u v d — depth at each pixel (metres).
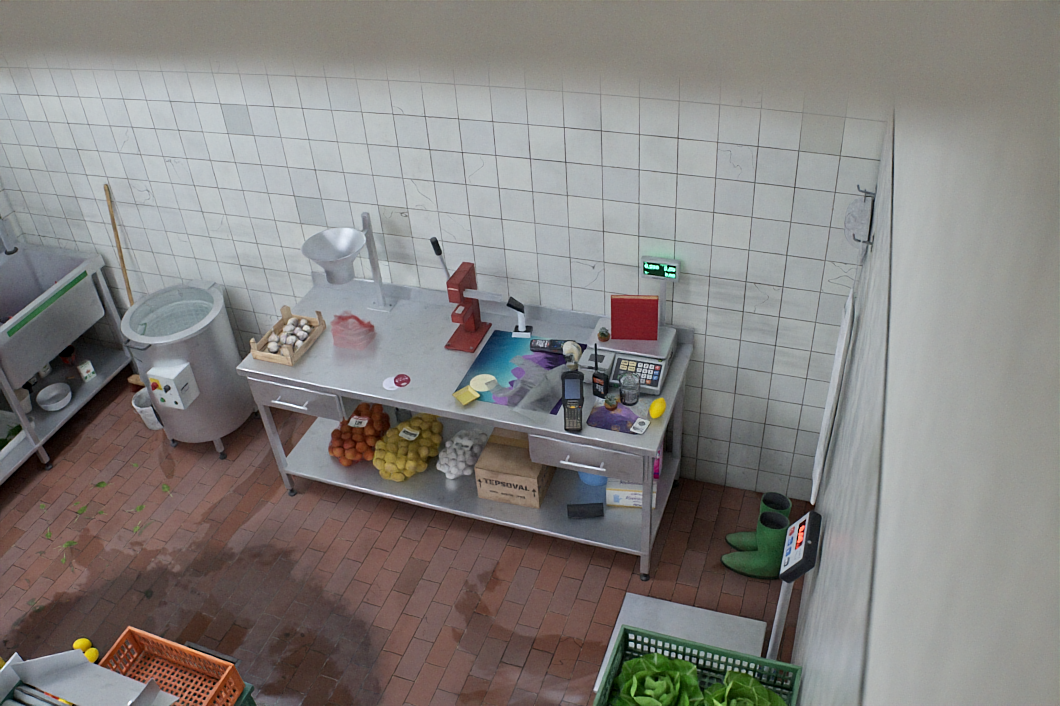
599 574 3.876
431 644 3.614
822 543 2.822
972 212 0.923
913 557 0.943
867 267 2.917
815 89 0.158
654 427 3.391
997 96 0.148
